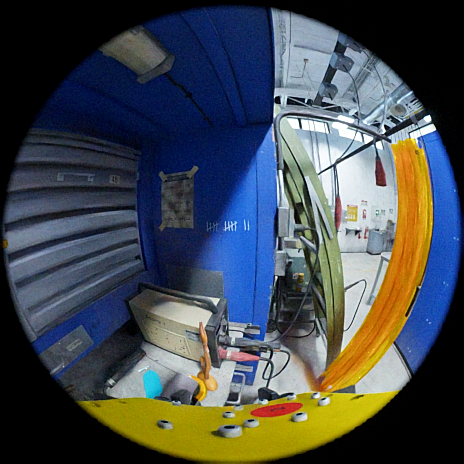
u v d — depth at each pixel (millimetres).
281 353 1118
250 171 496
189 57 123
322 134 3528
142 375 269
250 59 141
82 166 256
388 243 3501
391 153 2611
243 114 369
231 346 489
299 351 1091
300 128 3720
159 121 377
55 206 167
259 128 450
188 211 574
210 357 353
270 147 458
